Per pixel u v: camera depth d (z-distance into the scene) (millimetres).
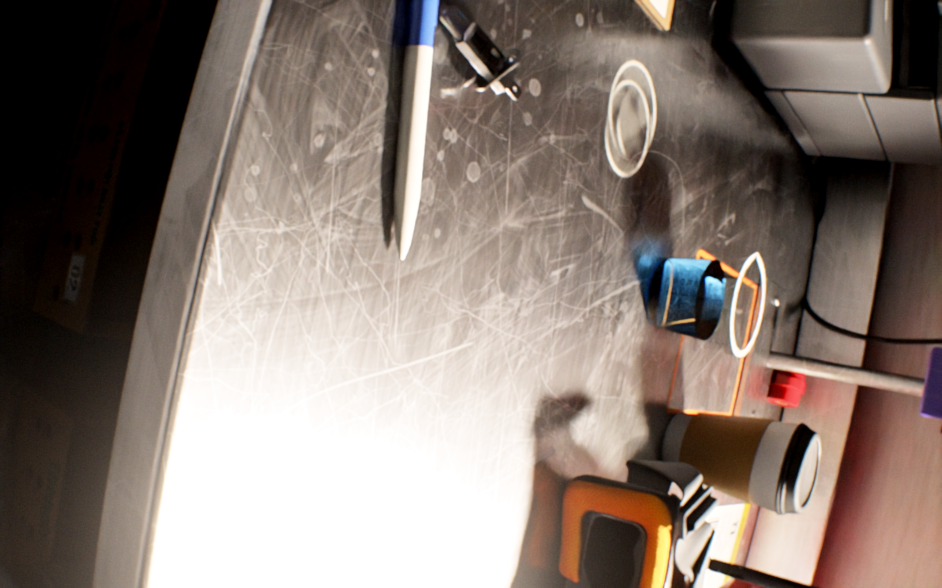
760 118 632
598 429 467
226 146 244
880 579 781
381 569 328
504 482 394
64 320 741
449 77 319
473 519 377
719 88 550
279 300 267
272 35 248
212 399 250
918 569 756
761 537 806
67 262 758
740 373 675
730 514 722
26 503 753
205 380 247
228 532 261
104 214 723
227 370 253
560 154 392
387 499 325
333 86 272
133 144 867
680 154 507
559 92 384
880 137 633
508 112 353
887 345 831
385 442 319
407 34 293
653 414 530
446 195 327
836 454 774
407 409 327
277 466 275
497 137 349
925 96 526
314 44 262
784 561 785
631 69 439
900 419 806
